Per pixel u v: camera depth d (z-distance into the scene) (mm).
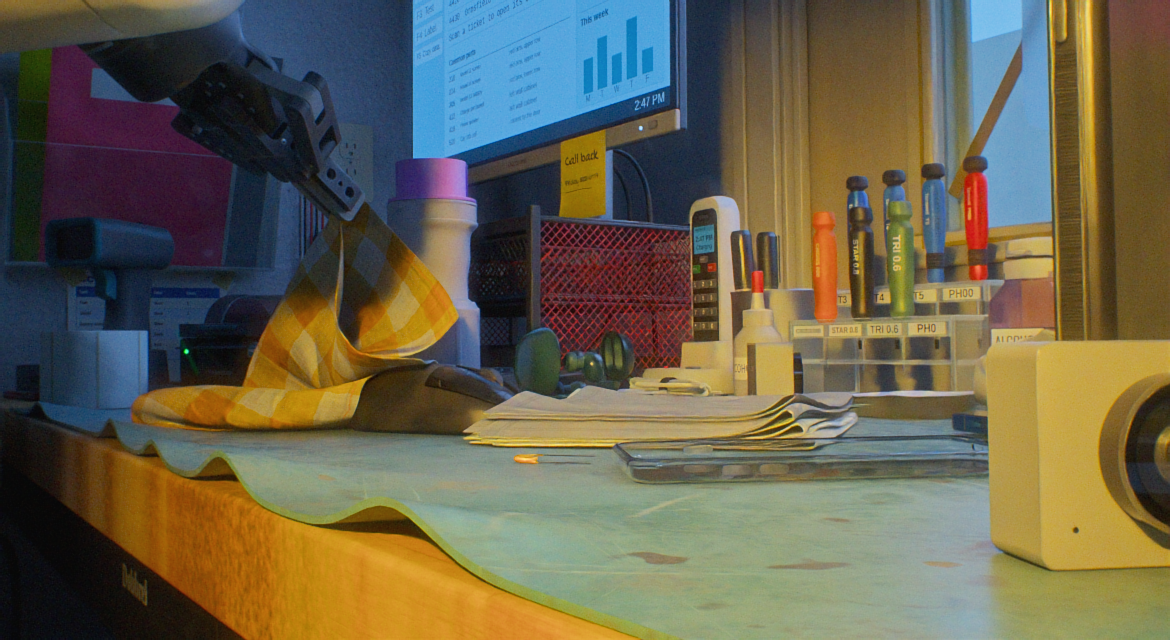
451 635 231
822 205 1266
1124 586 208
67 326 1456
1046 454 222
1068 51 273
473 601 223
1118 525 223
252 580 348
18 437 864
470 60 1219
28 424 813
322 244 655
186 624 507
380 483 369
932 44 1127
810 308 891
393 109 1718
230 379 1295
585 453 473
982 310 1085
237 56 561
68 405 863
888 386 1184
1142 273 290
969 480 366
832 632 178
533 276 953
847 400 602
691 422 502
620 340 940
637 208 1517
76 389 864
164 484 449
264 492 348
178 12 346
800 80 1274
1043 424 222
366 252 672
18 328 1424
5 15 347
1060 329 273
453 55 1254
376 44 1706
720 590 209
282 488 353
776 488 353
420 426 585
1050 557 221
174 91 557
